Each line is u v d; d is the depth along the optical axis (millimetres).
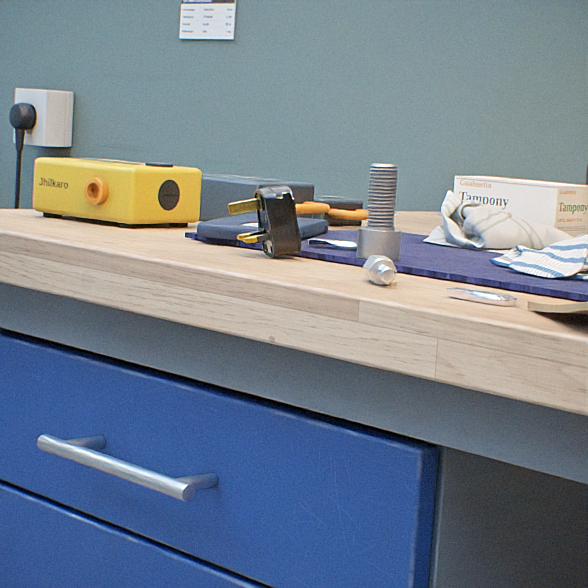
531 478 974
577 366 765
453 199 1206
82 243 1077
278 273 963
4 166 2404
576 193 1321
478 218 1168
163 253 1044
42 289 1106
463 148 1721
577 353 764
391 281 916
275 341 927
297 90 1913
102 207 1237
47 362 1176
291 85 1921
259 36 1961
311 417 973
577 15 1601
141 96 2143
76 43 2251
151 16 2120
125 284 1033
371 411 924
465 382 818
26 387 1198
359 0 1830
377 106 1815
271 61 1946
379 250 1036
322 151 1885
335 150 1869
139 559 1101
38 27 2321
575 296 914
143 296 1020
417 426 897
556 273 985
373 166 1038
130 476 1032
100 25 2207
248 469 1010
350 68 1845
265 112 1958
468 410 869
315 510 965
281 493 988
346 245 1097
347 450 943
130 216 1219
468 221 1173
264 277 936
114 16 2182
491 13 1684
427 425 892
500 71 1678
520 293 940
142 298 1020
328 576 959
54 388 1171
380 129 1813
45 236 1112
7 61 2386
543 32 1634
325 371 952
